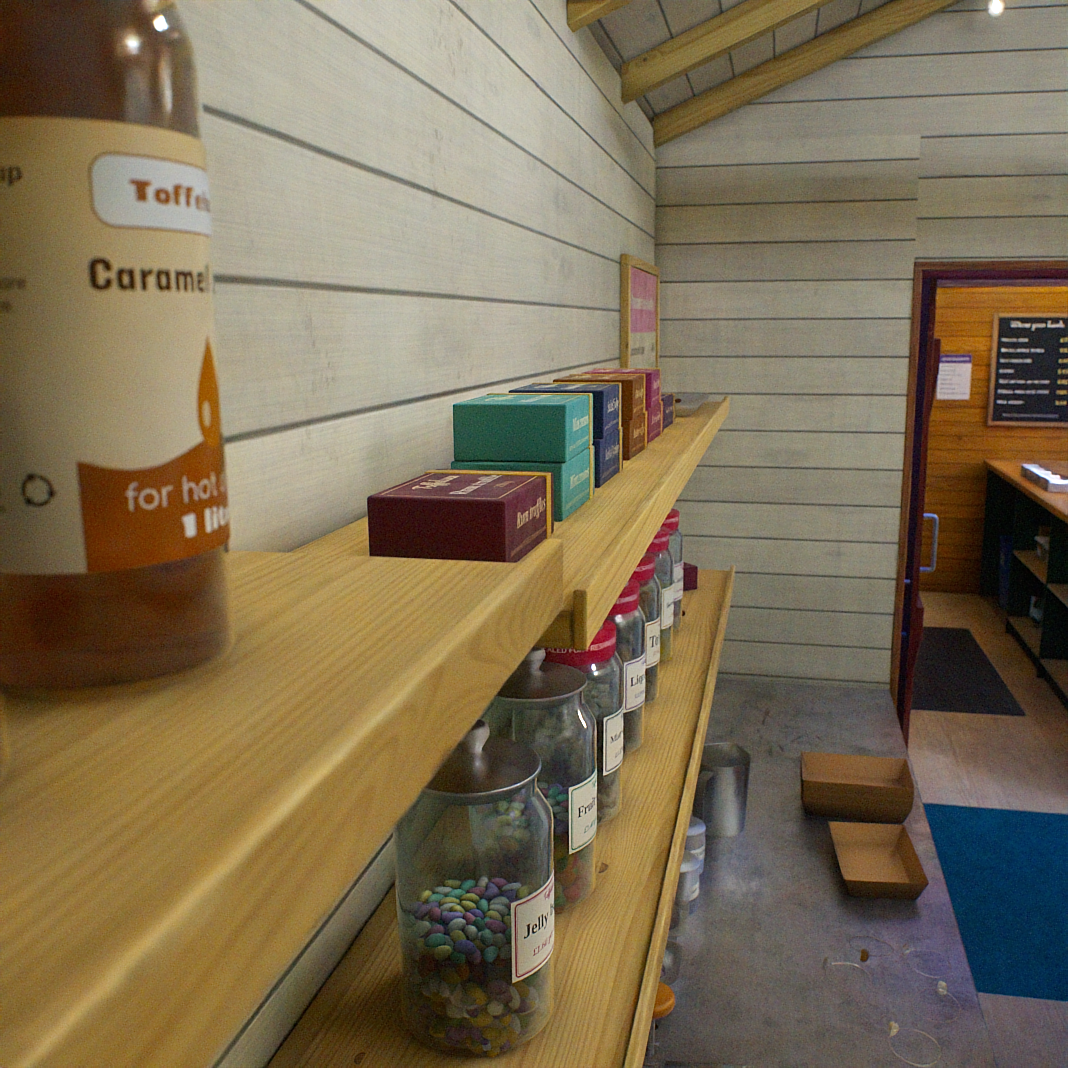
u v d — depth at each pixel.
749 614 2.753
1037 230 2.417
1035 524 6.015
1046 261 2.422
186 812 0.232
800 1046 1.355
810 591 2.705
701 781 1.871
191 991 0.174
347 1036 0.713
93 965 0.156
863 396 2.581
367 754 0.249
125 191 0.282
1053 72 2.344
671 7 1.807
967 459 6.927
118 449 0.291
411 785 0.281
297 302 0.698
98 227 0.279
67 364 0.282
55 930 0.186
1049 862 3.529
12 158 0.270
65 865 0.209
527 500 0.670
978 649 5.864
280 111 0.663
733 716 2.523
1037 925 3.156
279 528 0.685
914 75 2.413
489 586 0.435
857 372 2.573
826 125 2.479
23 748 0.268
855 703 2.599
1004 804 3.967
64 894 0.198
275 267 0.666
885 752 2.298
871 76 2.435
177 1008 0.170
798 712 2.544
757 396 2.640
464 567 0.469
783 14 1.922
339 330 0.767
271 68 0.649
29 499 0.287
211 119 0.583
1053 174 2.386
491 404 0.787
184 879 0.181
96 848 0.216
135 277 0.287
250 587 0.436
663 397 1.489
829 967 1.522
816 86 2.467
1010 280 3.542
